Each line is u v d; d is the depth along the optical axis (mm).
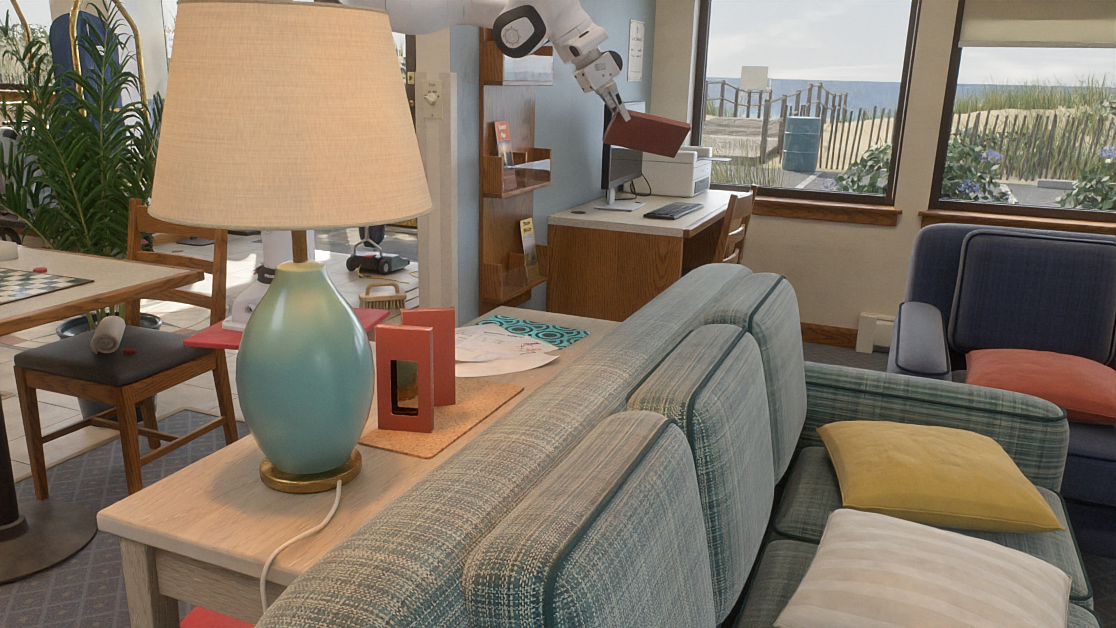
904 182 4121
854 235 4268
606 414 1223
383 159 965
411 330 1244
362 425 1121
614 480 990
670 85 4442
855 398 2115
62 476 2808
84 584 2234
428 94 2626
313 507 1068
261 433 1071
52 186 2914
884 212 4161
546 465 1046
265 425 1060
